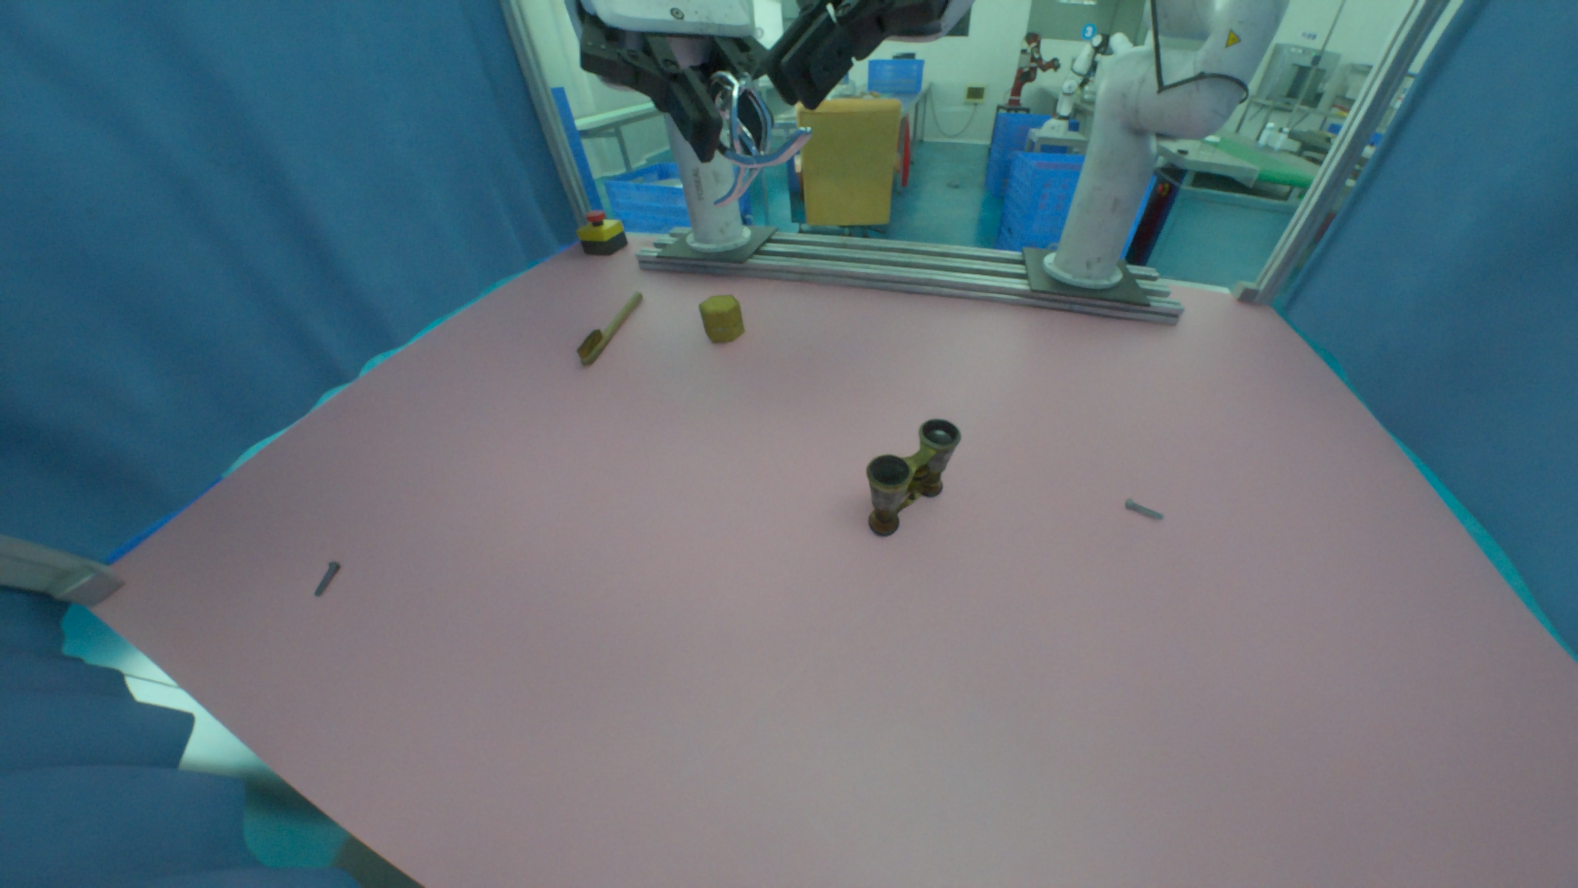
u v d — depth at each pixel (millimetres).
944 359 558
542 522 381
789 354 572
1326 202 547
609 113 3426
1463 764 213
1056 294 625
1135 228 2096
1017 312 648
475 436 467
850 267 706
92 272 306
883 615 317
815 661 293
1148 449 434
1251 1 345
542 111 761
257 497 400
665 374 545
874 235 3061
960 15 215
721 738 259
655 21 212
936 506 388
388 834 210
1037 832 219
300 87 435
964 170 4576
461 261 701
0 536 274
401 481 418
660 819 227
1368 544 338
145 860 159
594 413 492
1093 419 469
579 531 374
